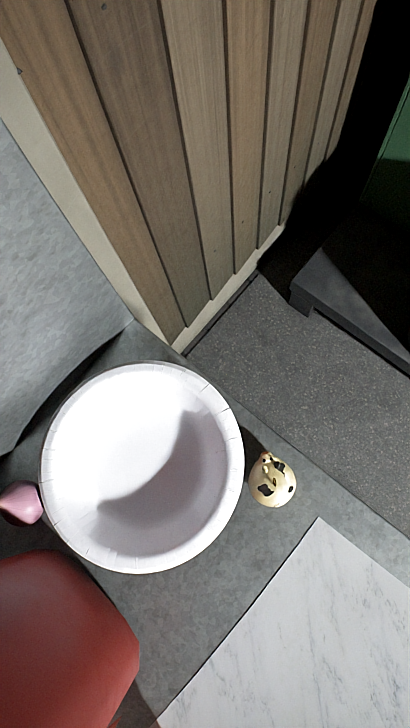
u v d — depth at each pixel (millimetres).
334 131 1078
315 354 1263
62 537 334
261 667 325
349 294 1151
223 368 1254
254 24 538
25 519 339
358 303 1142
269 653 329
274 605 342
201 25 463
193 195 707
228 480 344
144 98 472
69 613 269
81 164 460
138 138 507
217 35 500
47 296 291
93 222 537
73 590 299
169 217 691
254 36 557
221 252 984
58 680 204
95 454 385
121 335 423
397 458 1161
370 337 1116
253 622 337
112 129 464
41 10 307
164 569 326
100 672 243
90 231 543
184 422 393
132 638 314
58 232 260
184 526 348
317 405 1213
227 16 481
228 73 564
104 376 375
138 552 330
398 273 1169
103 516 362
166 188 632
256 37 562
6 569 262
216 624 338
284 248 1382
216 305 1264
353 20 760
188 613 341
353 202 1436
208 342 1281
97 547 329
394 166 1047
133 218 616
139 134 504
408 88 845
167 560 325
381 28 883
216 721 311
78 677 220
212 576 351
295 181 1092
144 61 435
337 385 1231
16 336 290
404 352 1095
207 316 1259
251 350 1271
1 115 338
